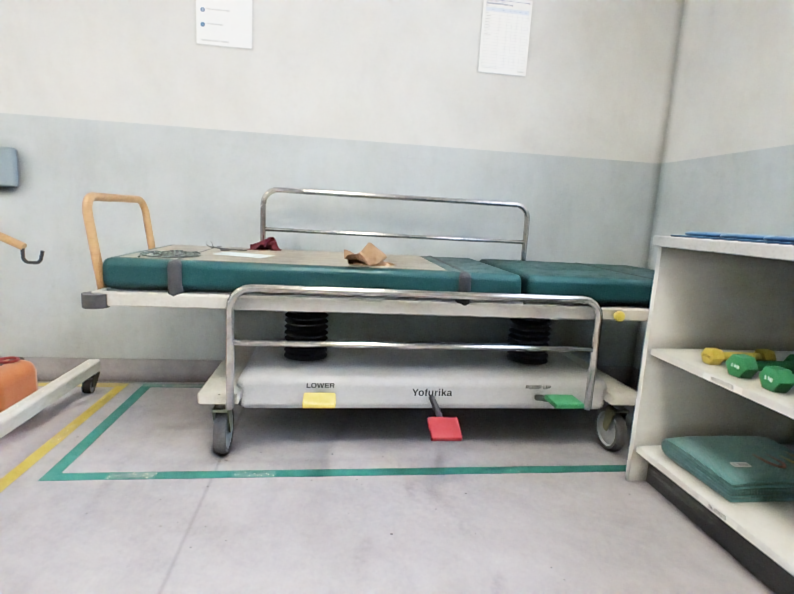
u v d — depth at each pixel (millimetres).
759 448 1381
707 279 1425
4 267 1965
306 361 1677
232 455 1529
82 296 1327
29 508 1215
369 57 2007
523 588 1043
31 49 1848
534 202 2200
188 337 2106
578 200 2225
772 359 1296
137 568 1037
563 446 1721
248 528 1186
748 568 1142
